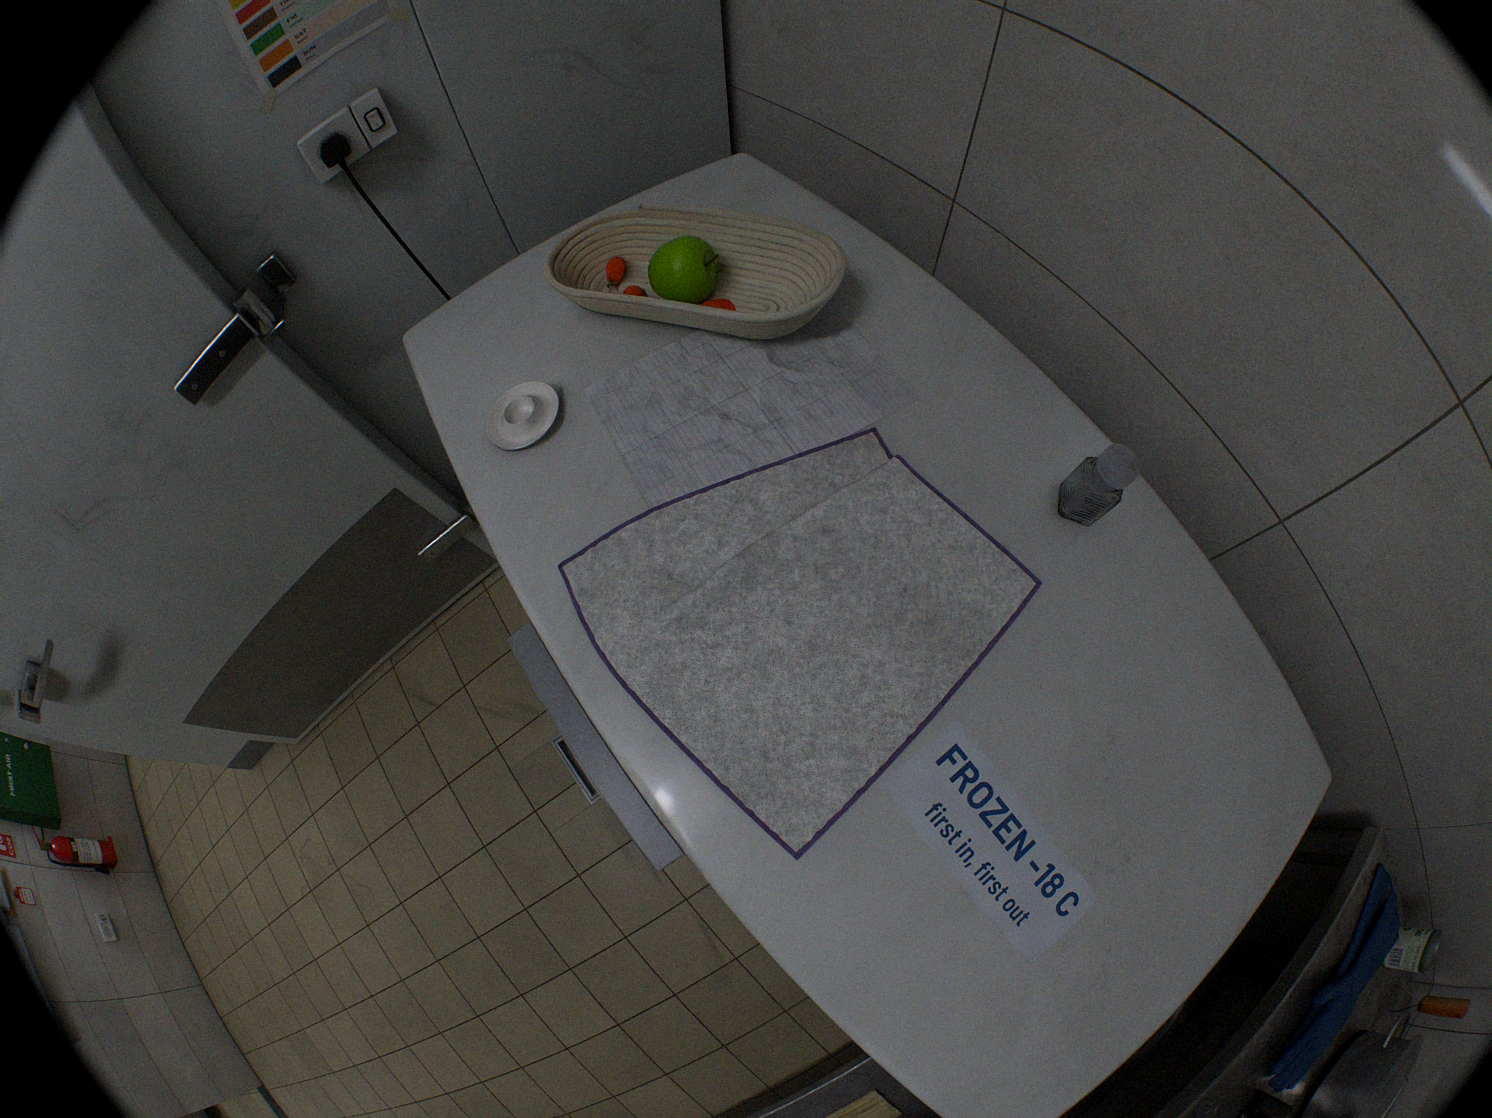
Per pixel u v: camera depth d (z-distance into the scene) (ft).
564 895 3.683
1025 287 1.973
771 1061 3.233
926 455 1.674
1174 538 1.592
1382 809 1.266
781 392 1.742
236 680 2.709
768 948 1.239
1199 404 1.575
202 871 3.263
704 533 1.580
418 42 1.084
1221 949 1.128
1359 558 1.168
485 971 3.401
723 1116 3.015
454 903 3.593
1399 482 0.890
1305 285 0.904
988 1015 1.140
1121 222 1.369
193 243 0.948
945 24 1.213
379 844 3.708
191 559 1.843
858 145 2.095
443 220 2.017
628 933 3.602
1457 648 0.772
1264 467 1.440
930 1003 1.165
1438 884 0.797
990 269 2.065
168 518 1.557
